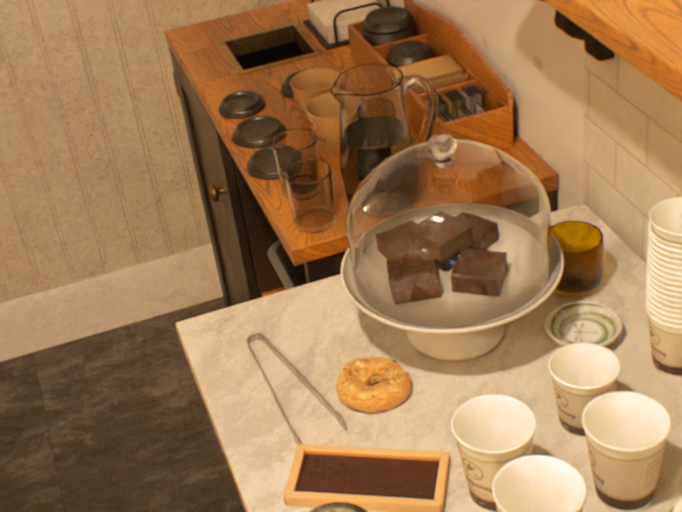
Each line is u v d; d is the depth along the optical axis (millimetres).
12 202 2919
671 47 1089
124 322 3192
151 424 2861
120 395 2962
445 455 1369
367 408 1452
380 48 2152
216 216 2620
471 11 2023
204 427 2830
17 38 2709
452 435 1416
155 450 2785
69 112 2842
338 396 1496
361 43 2176
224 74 2291
